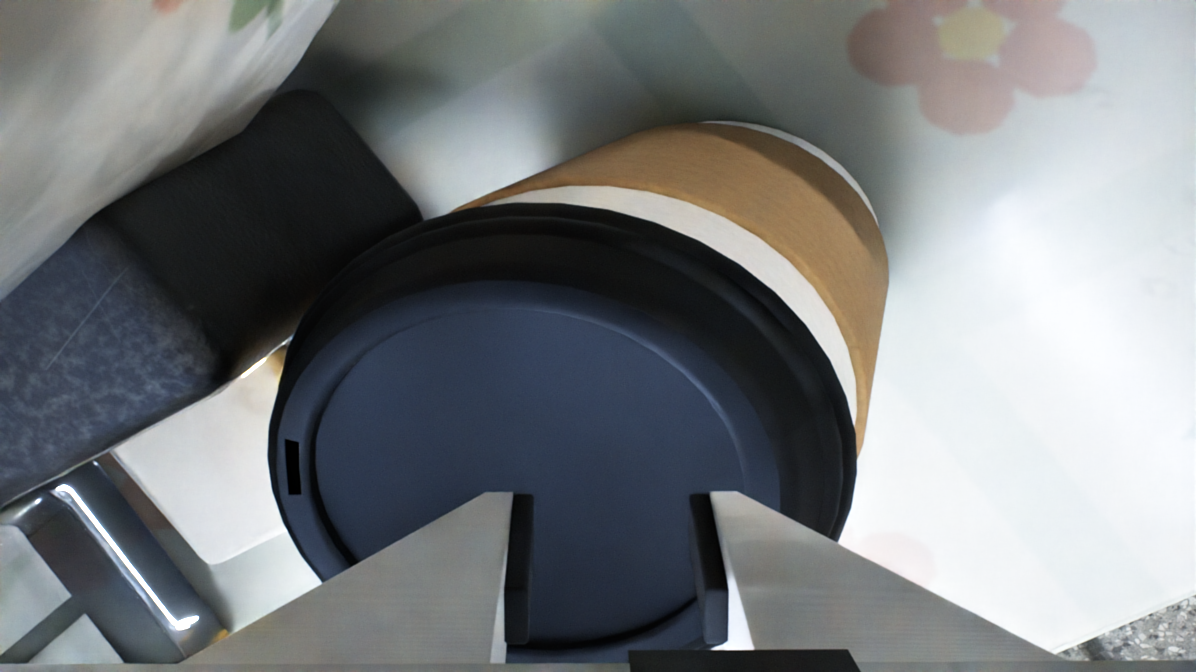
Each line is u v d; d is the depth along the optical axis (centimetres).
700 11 35.7
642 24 36.0
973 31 34.9
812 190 32.4
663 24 36.0
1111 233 35.5
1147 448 36.7
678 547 27.4
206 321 28.3
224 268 29.3
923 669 15.1
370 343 26.9
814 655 15.1
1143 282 35.7
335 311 27.4
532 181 29.6
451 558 21.4
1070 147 35.2
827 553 21.6
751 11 35.6
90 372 28.4
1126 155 35.0
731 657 15.1
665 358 26.3
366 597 19.9
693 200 29.1
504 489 27.5
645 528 27.4
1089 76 34.7
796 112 36.0
